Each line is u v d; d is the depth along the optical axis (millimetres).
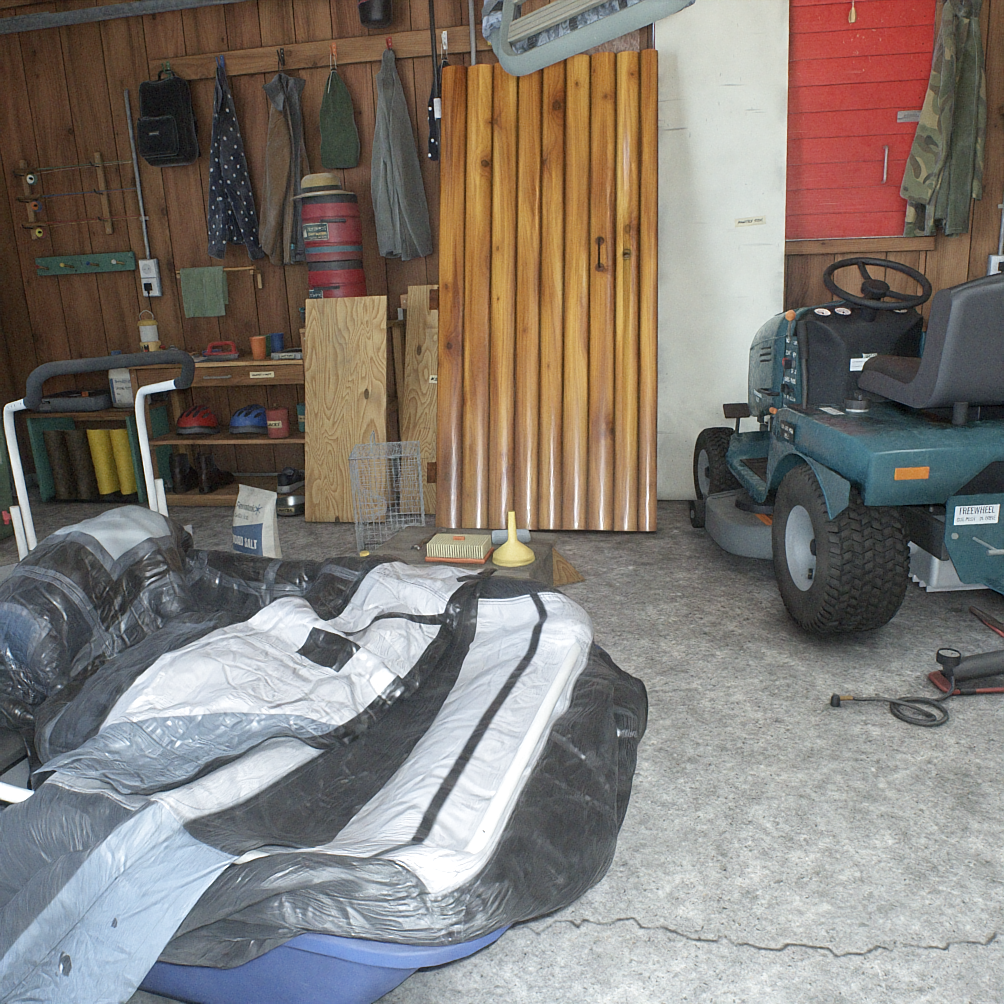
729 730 1981
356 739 1425
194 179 4098
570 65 3509
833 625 2310
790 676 2219
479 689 1521
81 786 1146
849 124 3532
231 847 1010
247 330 4269
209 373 3946
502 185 3548
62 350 4486
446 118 3602
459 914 990
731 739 1944
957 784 1732
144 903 989
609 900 1468
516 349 3538
